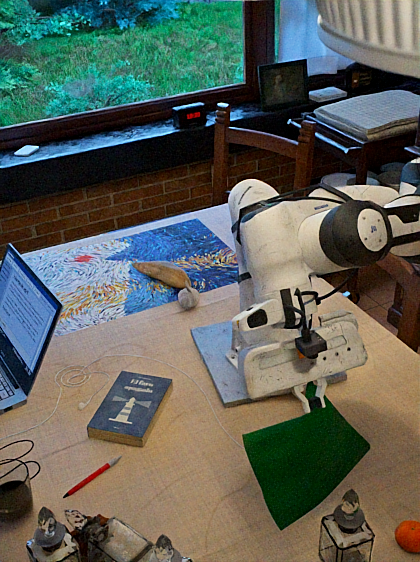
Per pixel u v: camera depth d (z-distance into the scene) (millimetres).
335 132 2742
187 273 1859
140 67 7159
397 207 1035
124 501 1203
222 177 2634
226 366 1485
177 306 1724
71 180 2769
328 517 1046
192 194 3216
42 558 1002
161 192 3135
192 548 1114
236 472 1248
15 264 1564
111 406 1373
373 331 1595
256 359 995
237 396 1400
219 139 2575
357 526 997
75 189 2938
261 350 990
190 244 1999
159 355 1556
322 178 3083
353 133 2696
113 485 1235
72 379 1496
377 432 1319
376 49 330
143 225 2114
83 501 1207
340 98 3186
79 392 1458
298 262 998
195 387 1455
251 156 3266
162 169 3084
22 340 1479
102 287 1816
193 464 1269
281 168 3382
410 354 1513
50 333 1391
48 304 1416
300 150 2356
